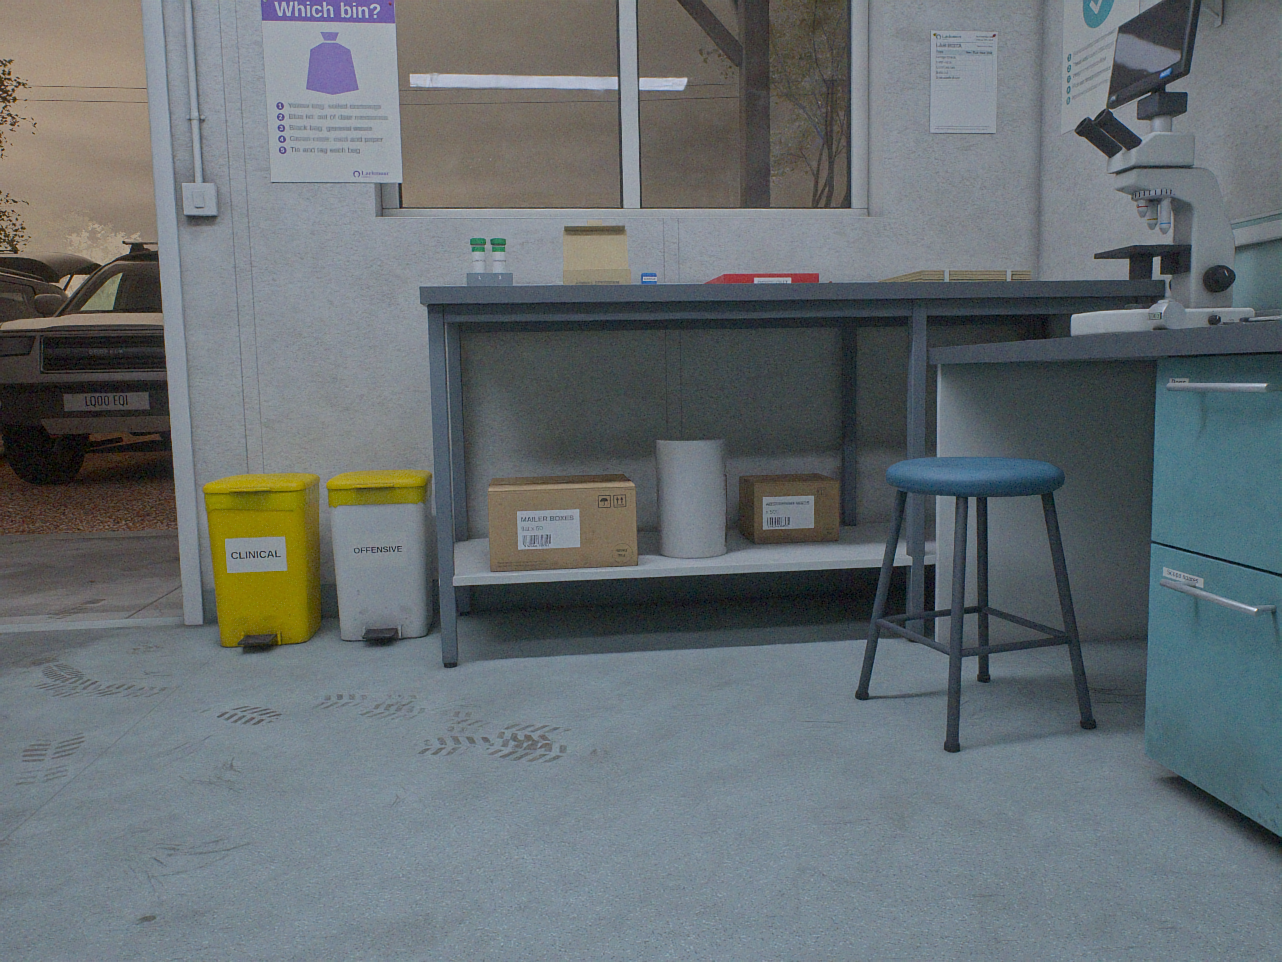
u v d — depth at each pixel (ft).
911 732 6.083
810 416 9.769
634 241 9.390
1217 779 4.748
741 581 9.839
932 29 9.532
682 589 9.773
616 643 8.261
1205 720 4.820
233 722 6.504
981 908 4.077
